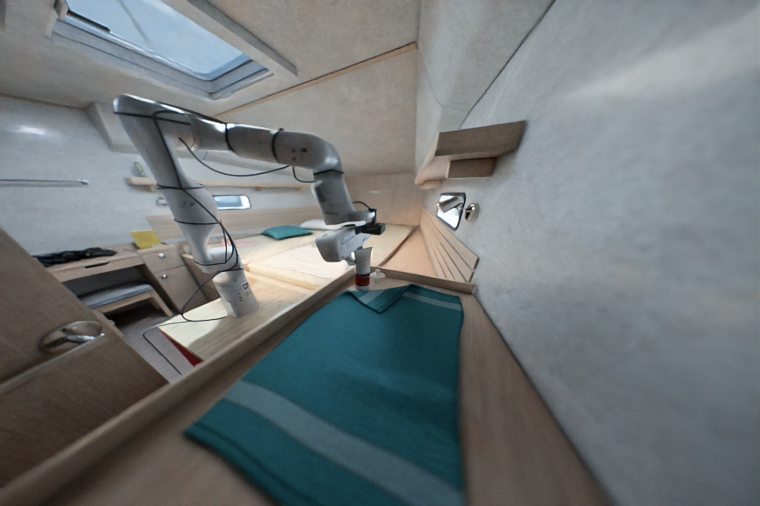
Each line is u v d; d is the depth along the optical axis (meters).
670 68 0.149
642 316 0.149
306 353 0.294
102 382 0.379
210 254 0.527
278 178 2.105
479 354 0.294
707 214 0.122
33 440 0.306
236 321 0.622
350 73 0.828
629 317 0.157
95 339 0.334
